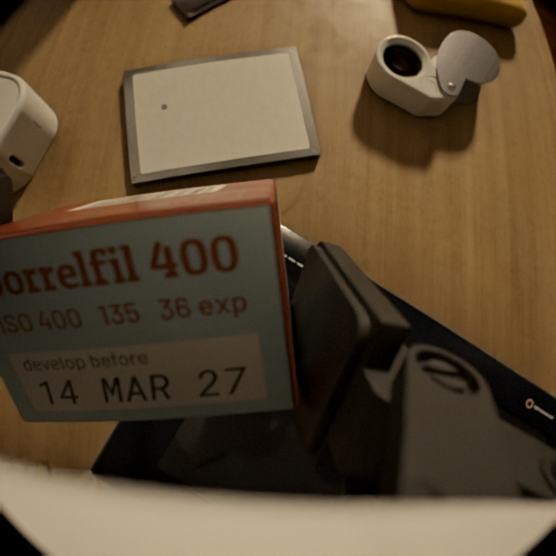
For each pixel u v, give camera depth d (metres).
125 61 0.176
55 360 0.056
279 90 0.173
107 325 0.054
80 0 0.180
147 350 0.056
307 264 0.080
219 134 0.167
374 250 0.170
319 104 0.179
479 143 0.184
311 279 0.074
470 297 0.170
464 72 0.166
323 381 0.056
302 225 0.169
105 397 0.059
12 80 0.137
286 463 0.123
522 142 0.186
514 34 0.200
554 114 0.192
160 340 0.055
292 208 0.170
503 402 0.132
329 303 0.061
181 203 0.054
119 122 0.170
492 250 0.175
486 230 0.176
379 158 0.177
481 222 0.177
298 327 0.077
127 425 0.120
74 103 0.170
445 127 0.183
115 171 0.166
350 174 0.175
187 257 0.051
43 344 0.055
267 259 0.051
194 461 0.121
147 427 0.121
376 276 0.168
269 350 0.057
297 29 0.186
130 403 0.060
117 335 0.055
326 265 0.067
